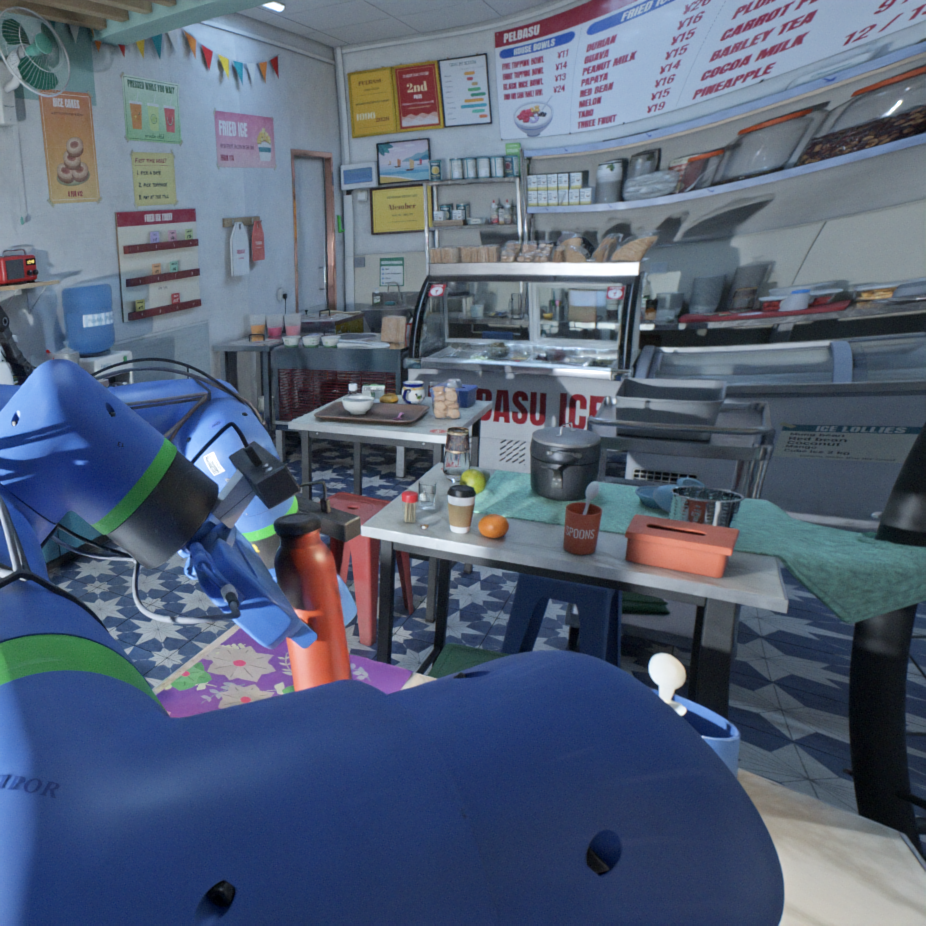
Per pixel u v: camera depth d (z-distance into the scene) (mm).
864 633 1487
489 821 213
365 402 2807
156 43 4197
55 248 3830
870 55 4071
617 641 2036
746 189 4340
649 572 1348
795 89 4024
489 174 5080
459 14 4787
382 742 226
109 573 3422
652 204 4340
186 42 4443
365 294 6261
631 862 216
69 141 3820
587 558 1452
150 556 623
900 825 1572
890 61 3928
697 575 1320
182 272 4566
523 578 2031
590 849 215
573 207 4654
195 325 4801
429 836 202
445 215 5464
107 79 3977
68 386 608
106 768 229
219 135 4781
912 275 4182
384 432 2612
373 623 2592
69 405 601
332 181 5994
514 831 213
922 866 823
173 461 620
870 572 1397
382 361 4198
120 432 606
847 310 3925
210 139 4716
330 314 5339
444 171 5536
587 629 1890
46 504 609
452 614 2719
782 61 4238
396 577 3078
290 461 4825
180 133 4483
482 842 211
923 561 1412
